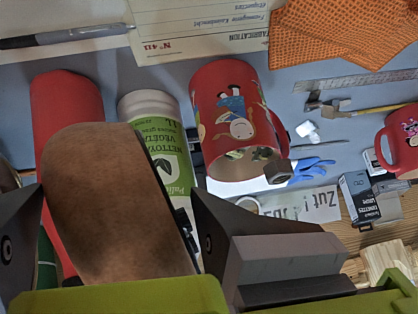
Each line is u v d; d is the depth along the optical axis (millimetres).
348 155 752
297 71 425
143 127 370
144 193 120
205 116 363
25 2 262
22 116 381
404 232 977
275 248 93
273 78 427
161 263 123
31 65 319
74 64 330
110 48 322
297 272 98
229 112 351
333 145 657
